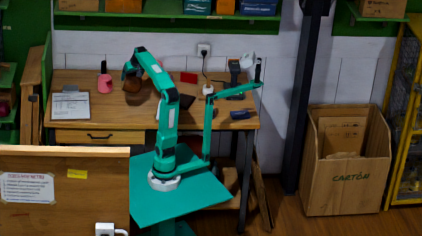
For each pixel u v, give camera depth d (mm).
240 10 4016
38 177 2576
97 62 4271
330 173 4390
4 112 3980
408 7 4500
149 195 3550
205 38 4337
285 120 4703
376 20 4205
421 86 4231
